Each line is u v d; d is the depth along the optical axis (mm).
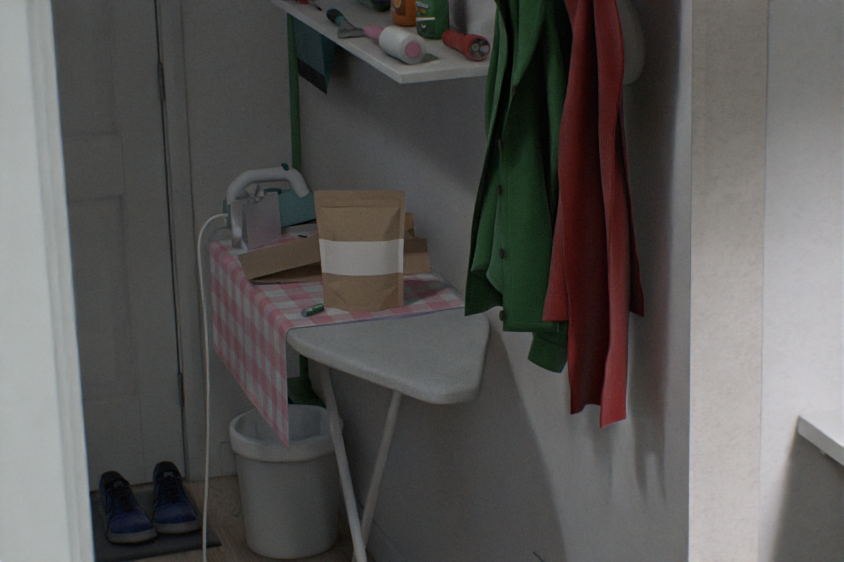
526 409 4107
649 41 3363
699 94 3243
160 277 5598
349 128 5054
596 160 3417
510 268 3584
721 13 3218
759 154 3300
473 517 4499
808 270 3438
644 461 3582
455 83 4281
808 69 3342
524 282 3581
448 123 4352
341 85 5076
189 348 5658
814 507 3562
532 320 3596
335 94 5135
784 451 3516
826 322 3474
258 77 5531
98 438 5665
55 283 1077
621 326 3460
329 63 4951
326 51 4941
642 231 3477
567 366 3872
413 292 4309
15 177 1044
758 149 3298
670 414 3456
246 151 5574
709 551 3465
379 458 4404
